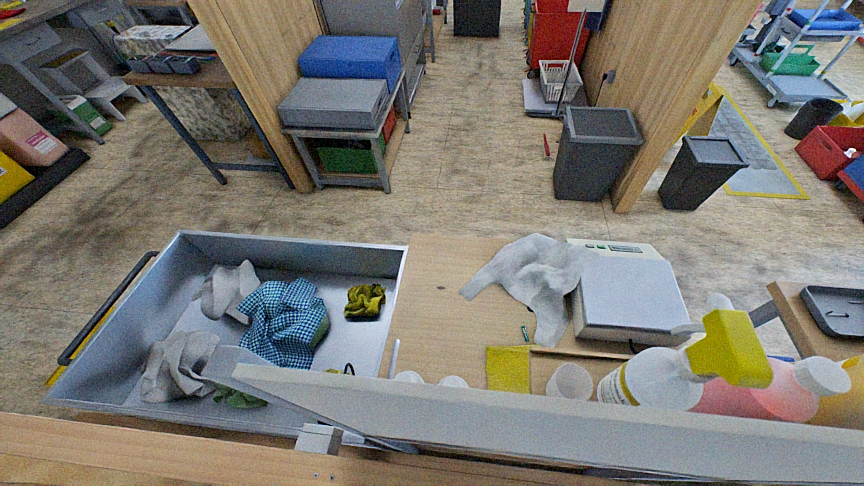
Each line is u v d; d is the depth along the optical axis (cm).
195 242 125.0
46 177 249.0
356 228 222.2
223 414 102.2
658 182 243.5
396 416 36.3
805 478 43.8
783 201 229.1
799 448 25.5
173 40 220.4
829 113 248.9
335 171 239.2
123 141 290.2
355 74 213.3
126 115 316.6
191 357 105.5
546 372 50.2
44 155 248.8
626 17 228.9
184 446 63.3
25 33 235.2
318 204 237.0
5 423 66.4
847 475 36.2
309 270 133.9
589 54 310.5
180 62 177.5
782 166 251.0
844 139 252.1
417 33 299.5
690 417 24.2
